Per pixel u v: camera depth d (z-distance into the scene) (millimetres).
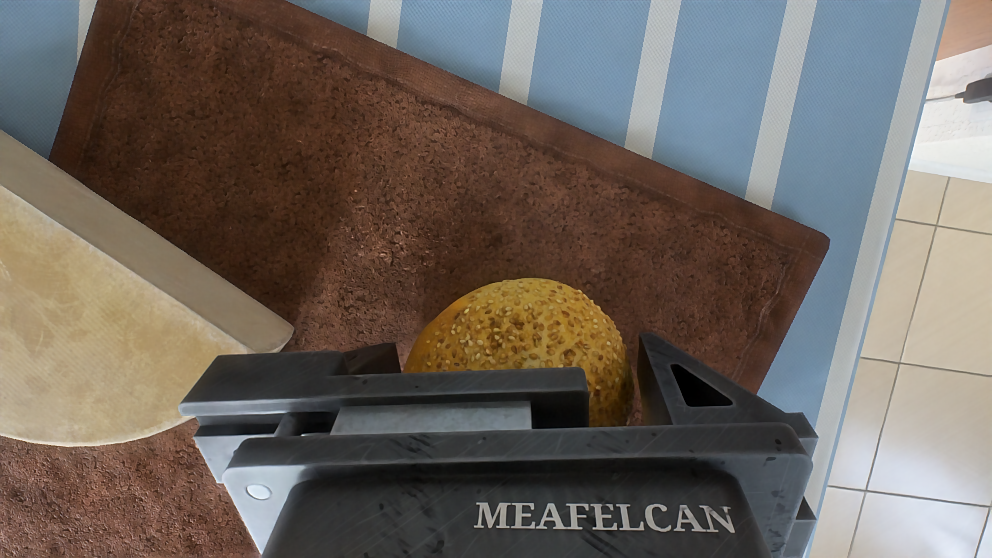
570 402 106
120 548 184
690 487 87
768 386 189
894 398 1141
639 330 180
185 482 181
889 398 1143
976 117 786
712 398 138
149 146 165
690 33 171
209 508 183
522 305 150
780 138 176
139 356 144
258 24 161
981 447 1165
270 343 154
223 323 147
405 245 173
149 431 148
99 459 179
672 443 91
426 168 169
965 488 1178
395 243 172
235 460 95
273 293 173
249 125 166
